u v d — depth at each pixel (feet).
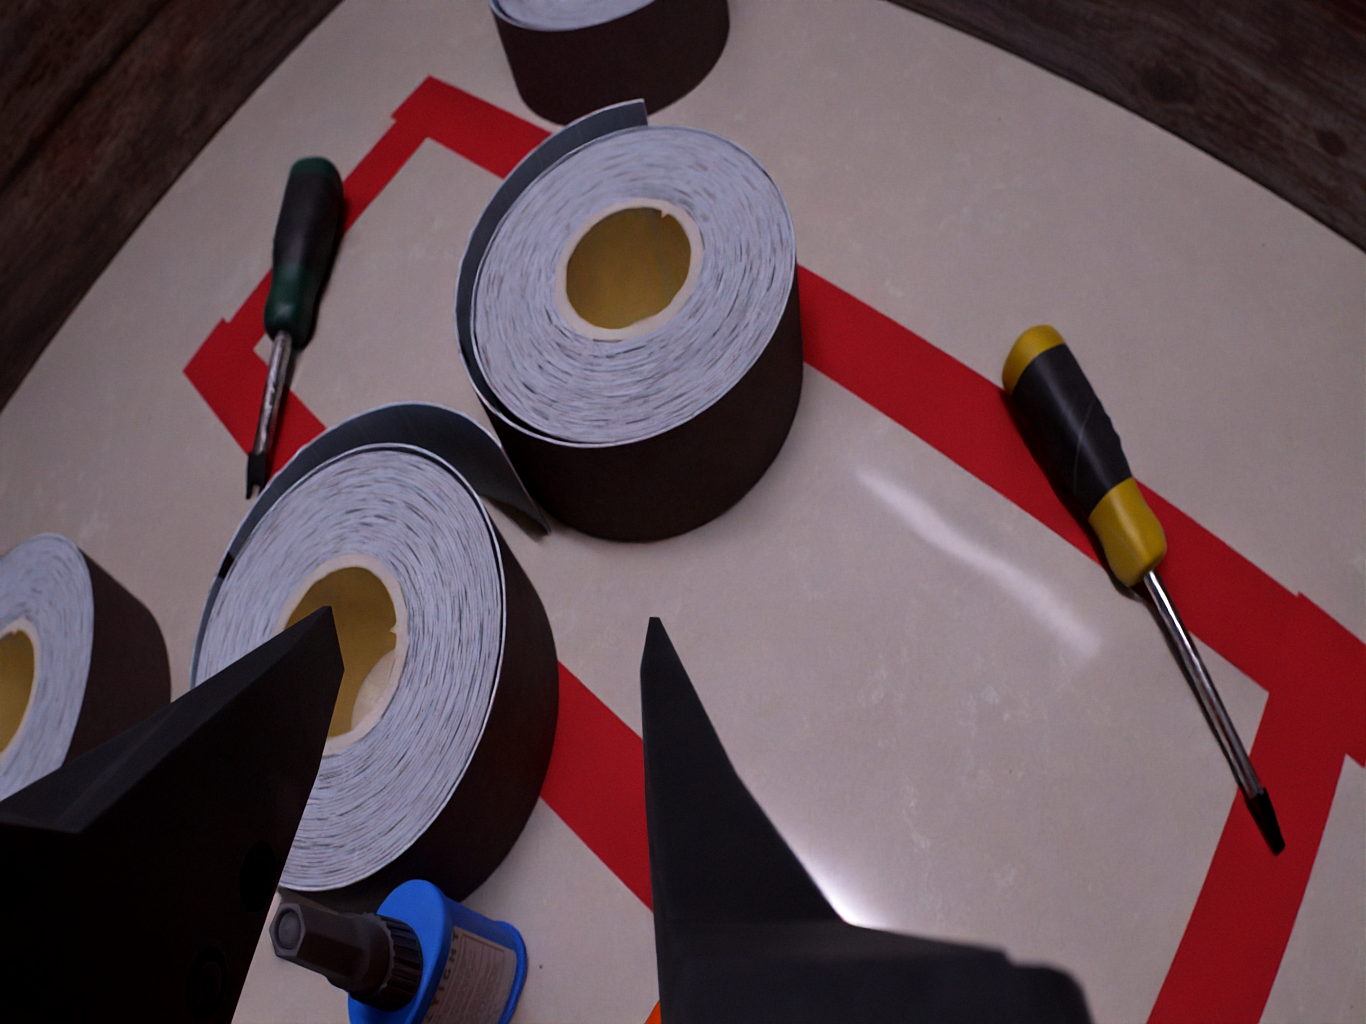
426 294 1.233
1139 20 1.000
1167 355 0.926
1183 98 1.022
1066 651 0.811
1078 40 1.098
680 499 0.915
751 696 0.869
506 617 0.778
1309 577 0.771
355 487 0.885
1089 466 0.814
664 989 0.247
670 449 0.848
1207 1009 0.632
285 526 0.884
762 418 0.907
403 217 1.328
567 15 1.192
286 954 0.478
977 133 1.143
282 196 1.453
